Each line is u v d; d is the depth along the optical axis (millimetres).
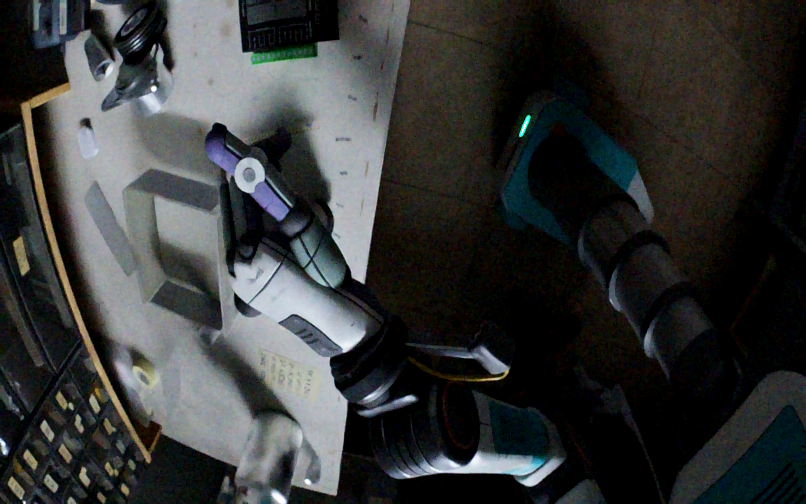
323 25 241
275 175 167
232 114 304
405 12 260
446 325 1411
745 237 1124
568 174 686
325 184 337
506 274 1281
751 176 977
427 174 1112
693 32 775
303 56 253
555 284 1295
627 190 863
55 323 351
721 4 691
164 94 261
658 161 1020
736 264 1202
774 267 923
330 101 298
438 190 1136
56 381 296
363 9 259
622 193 552
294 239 178
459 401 234
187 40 266
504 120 1013
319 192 342
